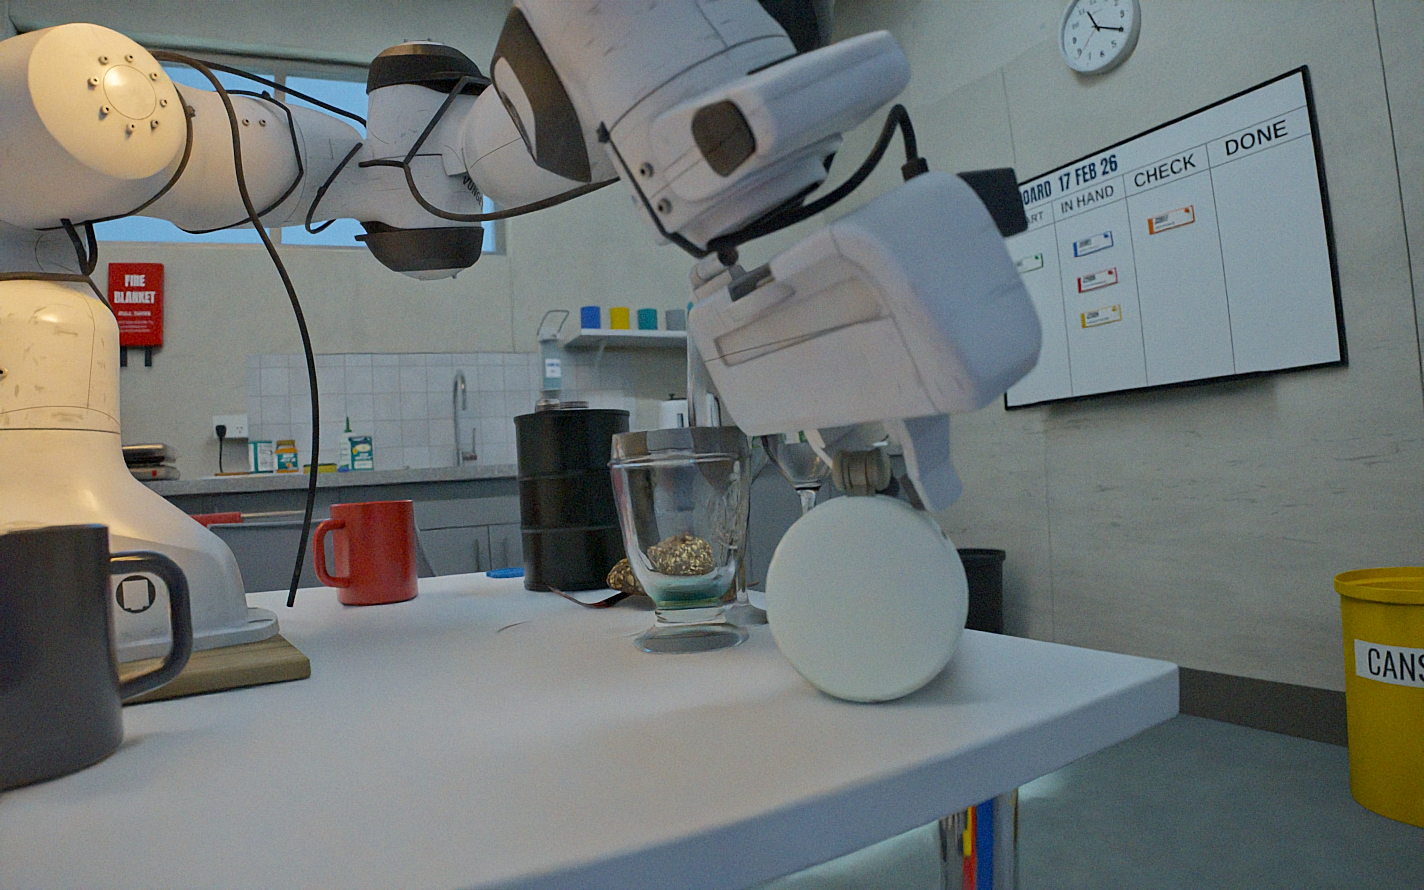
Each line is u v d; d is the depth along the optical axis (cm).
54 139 38.2
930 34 303.9
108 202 43.7
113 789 24.9
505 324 305.5
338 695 38.4
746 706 33.8
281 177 59.1
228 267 259.0
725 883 22.0
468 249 70.8
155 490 196.5
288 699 37.6
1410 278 162.9
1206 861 136.9
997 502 289.7
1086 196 244.2
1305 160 180.9
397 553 72.5
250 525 116.8
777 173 28.9
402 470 228.5
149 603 44.4
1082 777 186.2
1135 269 230.2
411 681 41.2
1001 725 28.2
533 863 19.9
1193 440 217.5
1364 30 166.7
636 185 29.9
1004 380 24.0
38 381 41.4
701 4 27.1
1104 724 30.3
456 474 235.9
